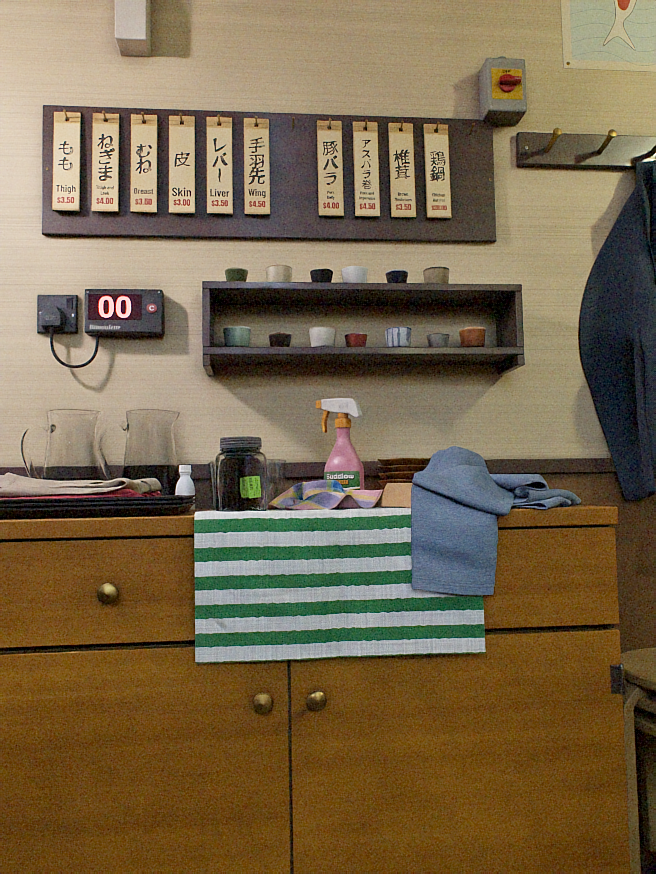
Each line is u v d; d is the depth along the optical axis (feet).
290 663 3.543
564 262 5.394
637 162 5.406
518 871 3.581
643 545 5.301
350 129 5.254
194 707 3.482
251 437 3.762
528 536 3.705
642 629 5.255
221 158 5.104
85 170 5.042
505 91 5.216
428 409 5.212
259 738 3.502
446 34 5.428
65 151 4.999
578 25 5.536
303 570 3.534
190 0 5.250
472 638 3.532
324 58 5.320
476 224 5.298
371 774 3.543
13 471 4.859
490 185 5.330
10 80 5.080
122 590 3.487
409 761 3.566
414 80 5.377
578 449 5.303
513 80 5.158
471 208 5.303
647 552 5.300
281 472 5.036
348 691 3.560
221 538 3.515
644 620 5.262
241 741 3.493
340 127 5.217
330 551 3.565
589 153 5.412
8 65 5.086
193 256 5.121
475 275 5.318
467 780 3.587
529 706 3.644
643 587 5.278
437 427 5.209
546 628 3.792
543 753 3.634
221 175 5.091
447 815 3.565
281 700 3.525
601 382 5.337
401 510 3.641
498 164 5.397
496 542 3.607
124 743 3.439
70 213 5.011
